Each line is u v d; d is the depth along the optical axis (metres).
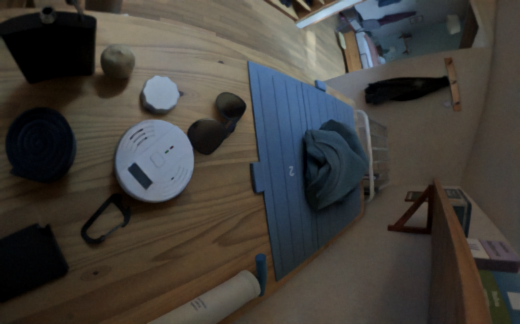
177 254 0.272
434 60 1.137
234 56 0.327
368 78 1.587
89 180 0.175
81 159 0.165
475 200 0.818
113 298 0.194
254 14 1.392
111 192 0.198
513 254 0.207
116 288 0.199
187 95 0.268
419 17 2.711
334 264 0.544
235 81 0.336
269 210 0.417
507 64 0.545
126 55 0.154
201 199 0.302
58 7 0.362
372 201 1.204
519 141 0.436
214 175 0.319
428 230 0.597
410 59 1.272
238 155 0.355
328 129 0.519
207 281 0.312
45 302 0.122
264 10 1.480
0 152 0.085
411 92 1.304
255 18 1.407
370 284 0.420
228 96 0.319
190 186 0.287
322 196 0.486
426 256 0.473
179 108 0.261
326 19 2.546
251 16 1.369
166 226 0.259
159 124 0.211
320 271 0.519
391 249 0.563
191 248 0.290
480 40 1.120
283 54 1.734
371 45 2.886
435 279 0.283
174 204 0.268
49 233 0.131
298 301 0.408
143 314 0.224
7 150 0.082
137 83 0.206
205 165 0.305
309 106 0.523
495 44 0.707
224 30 1.189
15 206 0.104
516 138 0.462
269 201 0.416
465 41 1.510
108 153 0.191
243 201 0.369
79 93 0.150
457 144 1.218
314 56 2.206
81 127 0.160
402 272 0.434
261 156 0.393
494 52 0.740
